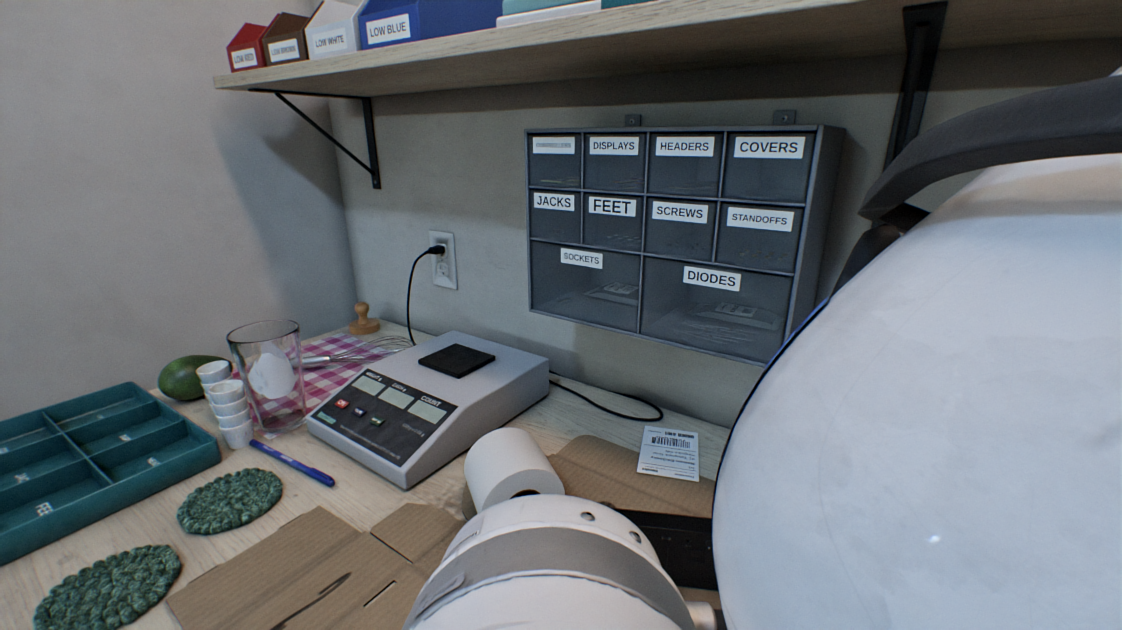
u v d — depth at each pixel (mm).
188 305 908
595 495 571
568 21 423
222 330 964
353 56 594
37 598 443
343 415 669
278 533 514
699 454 650
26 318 739
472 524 160
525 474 478
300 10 970
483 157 845
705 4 358
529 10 488
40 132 714
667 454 646
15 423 674
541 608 88
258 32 827
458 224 926
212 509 540
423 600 110
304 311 1095
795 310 476
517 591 94
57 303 764
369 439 622
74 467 585
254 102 934
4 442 667
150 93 808
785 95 560
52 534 504
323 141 1058
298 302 1080
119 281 820
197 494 562
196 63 850
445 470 619
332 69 624
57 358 776
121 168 795
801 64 543
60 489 578
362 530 523
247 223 964
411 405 658
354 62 596
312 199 1062
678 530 431
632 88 661
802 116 556
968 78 469
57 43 711
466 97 829
